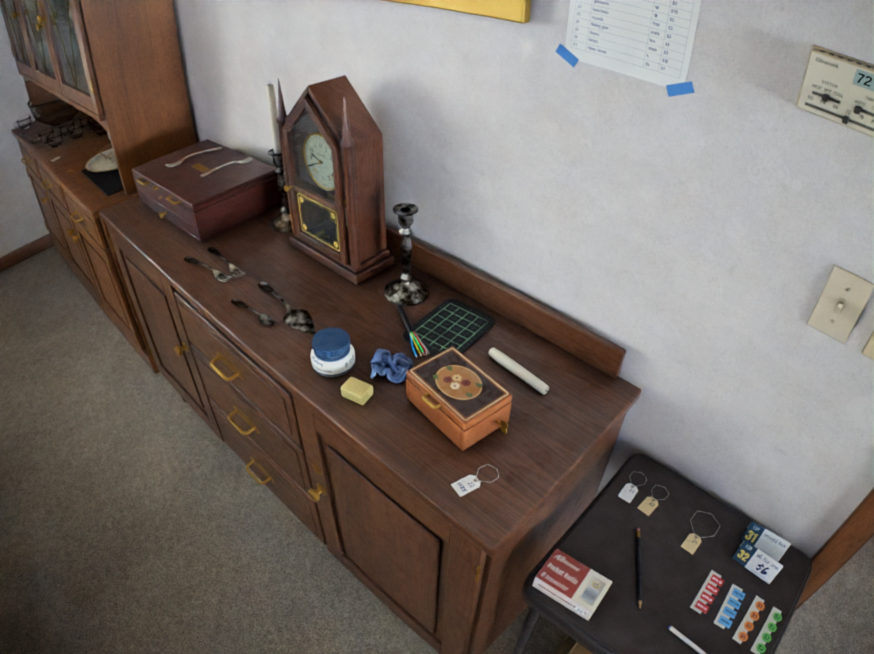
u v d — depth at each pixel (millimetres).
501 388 994
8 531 1712
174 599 1590
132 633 1489
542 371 1135
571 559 953
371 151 1208
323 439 1160
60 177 2064
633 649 854
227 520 1820
